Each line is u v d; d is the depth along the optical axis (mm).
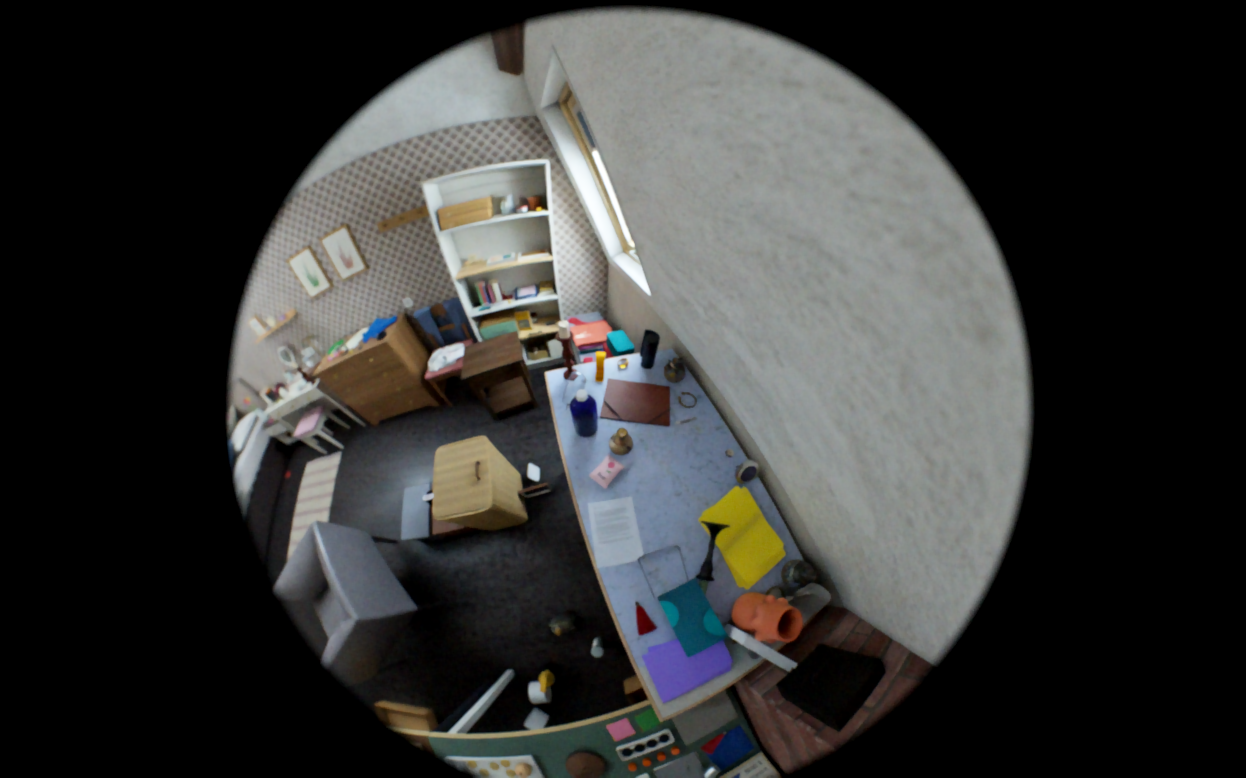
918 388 139
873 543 267
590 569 1207
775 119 107
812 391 352
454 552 1113
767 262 294
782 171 157
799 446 478
